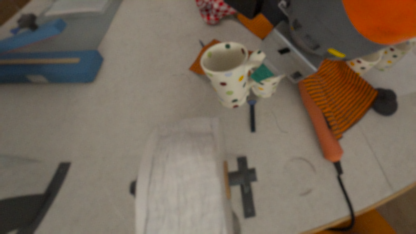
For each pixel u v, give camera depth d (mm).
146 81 431
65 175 240
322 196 261
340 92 430
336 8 118
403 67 493
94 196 228
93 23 582
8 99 326
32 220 198
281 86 445
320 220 231
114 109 363
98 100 373
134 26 587
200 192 127
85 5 618
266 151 325
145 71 454
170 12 659
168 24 606
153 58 490
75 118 329
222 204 123
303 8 143
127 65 462
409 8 87
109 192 237
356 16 110
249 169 192
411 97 414
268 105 404
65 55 405
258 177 288
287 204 253
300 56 185
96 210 214
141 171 134
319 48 146
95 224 202
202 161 145
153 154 149
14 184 226
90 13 597
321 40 139
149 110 373
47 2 657
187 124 186
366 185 270
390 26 101
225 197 154
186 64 483
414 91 427
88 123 327
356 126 364
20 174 234
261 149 328
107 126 330
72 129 309
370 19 105
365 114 385
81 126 318
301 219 233
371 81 457
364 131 354
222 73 267
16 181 228
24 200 191
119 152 295
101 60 445
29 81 357
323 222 228
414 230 645
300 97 422
